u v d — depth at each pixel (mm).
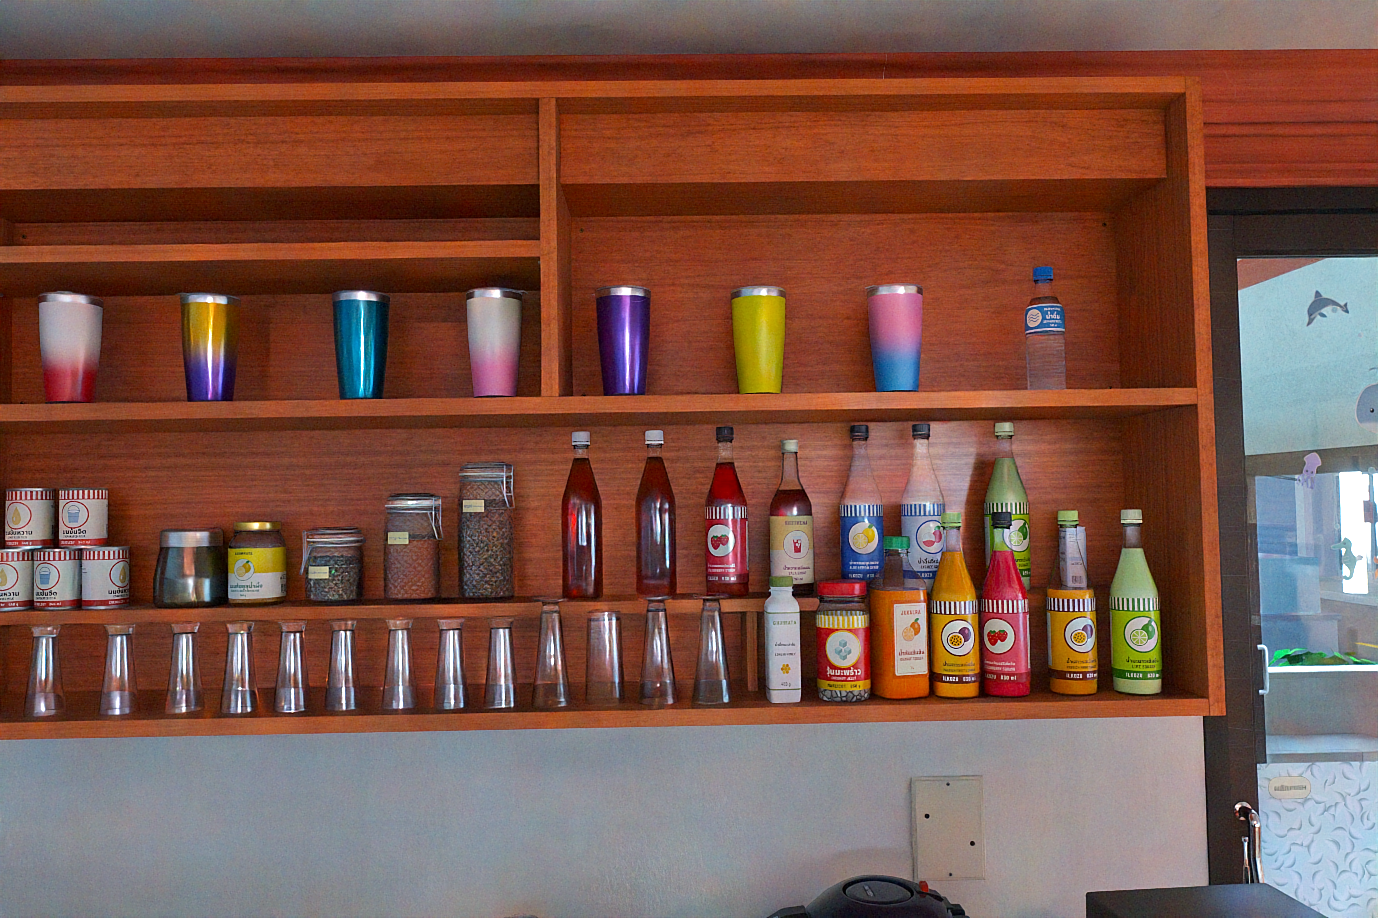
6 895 1851
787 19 1728
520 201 1809
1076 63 1879
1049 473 1910
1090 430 1915
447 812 1872
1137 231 1842
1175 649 1729
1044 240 1929
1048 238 1929
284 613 1743
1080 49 1862
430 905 1864
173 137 1705
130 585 1870
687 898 1873
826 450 1904
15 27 1712
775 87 1656
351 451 1888
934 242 1925
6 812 1858
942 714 1617
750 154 1721
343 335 1717
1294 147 1939
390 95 1644
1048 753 1896
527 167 1713
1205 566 1634
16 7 1645
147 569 1872
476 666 1875
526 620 1881
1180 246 1692
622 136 1719
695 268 1915
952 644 1652
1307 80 1909
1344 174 1935
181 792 1865
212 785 1866
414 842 1868
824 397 1636
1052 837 1890
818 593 1681
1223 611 1907
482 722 1604
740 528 1795
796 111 1724
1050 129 1732
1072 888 1886
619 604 1754
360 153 1709
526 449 1894
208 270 1699
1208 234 1938
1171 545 1737
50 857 1856
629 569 1888
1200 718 1904
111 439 1881
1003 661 1657
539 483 1892
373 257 1636
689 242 1917
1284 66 1896
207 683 1865
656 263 1914
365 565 1880
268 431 1887
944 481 1906
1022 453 1911
